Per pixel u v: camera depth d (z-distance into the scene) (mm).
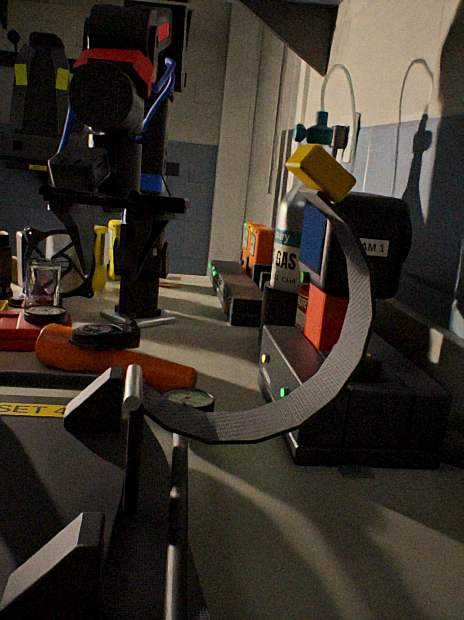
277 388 641
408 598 394
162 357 819
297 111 1468
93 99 586
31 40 2839
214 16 3127
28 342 782
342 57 1179
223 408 671
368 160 999
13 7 2997
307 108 1424
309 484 527
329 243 617
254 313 1015
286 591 389
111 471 435
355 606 382
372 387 557
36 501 389
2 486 401
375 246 618
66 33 3055
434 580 415
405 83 870
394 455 566
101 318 977
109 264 1285
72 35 3060
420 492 532
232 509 476
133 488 380
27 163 2915
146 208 667
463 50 710
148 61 643
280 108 2586
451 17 744
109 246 1160
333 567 418
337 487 526
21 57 2826
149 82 635
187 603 304
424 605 389
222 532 445
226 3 3120
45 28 3037
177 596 302
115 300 1105
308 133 860
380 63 974
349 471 551
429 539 463
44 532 358
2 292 989
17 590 284
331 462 559
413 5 860
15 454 445
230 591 384
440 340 676
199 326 991
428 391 562
